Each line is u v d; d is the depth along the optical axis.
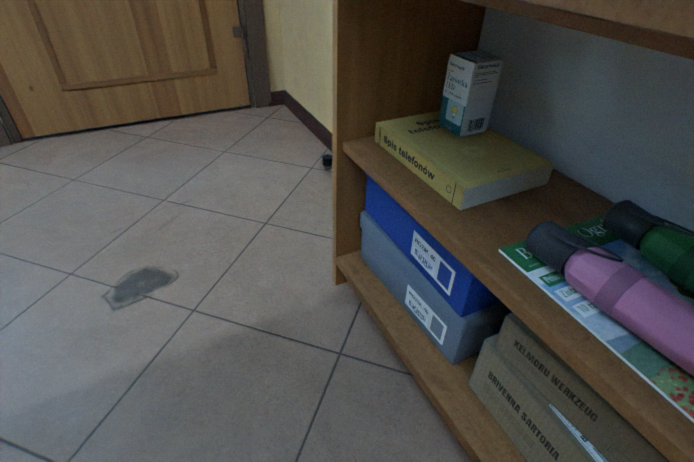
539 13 0.327
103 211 1.156
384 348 0.815
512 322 0.522
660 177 0.532
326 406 0.716
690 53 0.246
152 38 1.483
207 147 1.482
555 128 0.650
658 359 0.378
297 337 0.831
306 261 1.012
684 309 0.360
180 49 1.543
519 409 0.552
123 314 0.866
